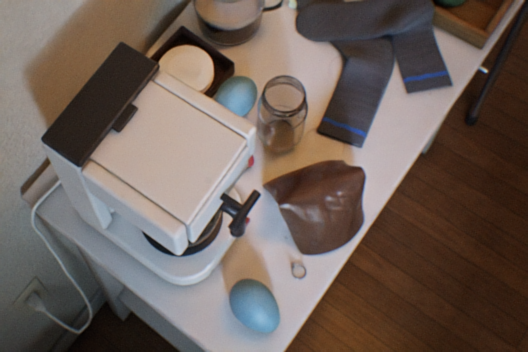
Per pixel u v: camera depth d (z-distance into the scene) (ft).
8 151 3.560
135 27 3.946
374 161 3.638
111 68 3.059
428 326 5.630
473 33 3.777
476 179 6.089
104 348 5.874
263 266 3.480
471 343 5.537
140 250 3.469
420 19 3.834
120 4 3.680
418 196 6.089
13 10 2.992
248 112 3.847
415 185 6.134
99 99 3.001
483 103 6.116
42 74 3.436
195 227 2.831
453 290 5.723
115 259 3.589
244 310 3.231
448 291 5.725
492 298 5.660
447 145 6.252
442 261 5.832
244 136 2.894
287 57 3.963
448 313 5.653
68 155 2.907
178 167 2.865
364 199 3.560
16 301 4.592
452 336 5.577
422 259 5.859
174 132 2.935
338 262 3.442
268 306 3.225
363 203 3.552
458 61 3.820
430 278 5.786
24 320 4.913
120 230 3.526
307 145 3.722
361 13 3.953
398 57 3.842
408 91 3.759
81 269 5.281
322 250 3.440
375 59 3.834
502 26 3.877
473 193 6.040
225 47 4.041
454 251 5.854
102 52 3.796
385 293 5.780
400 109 3.743
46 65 3.422
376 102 3.745
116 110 2.968
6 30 3.026
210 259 3.407
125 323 5.940
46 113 3.663
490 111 6.337
